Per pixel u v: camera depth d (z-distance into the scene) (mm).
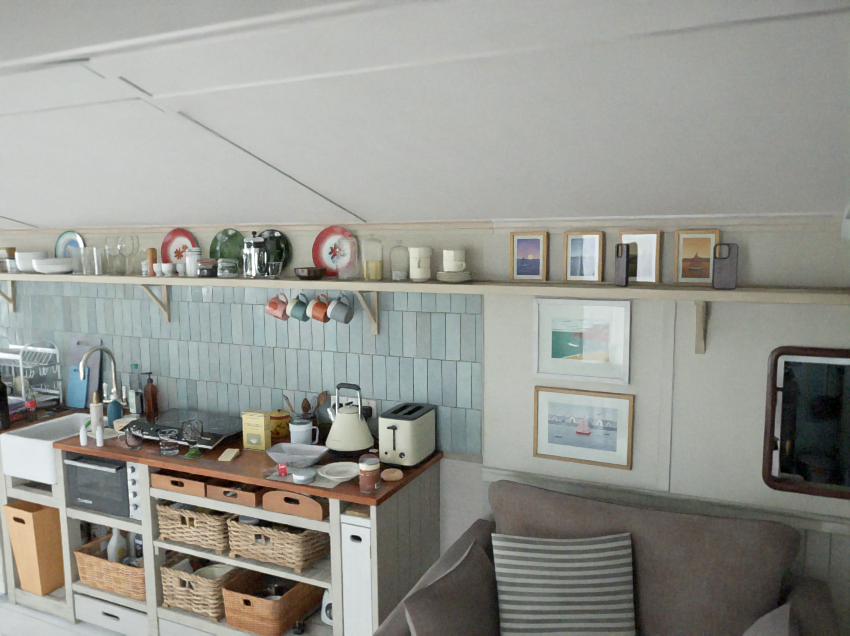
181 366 3584
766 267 2380
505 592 2198
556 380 2744
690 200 2277
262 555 2760
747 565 2165
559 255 2681
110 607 3177
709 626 2166
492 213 2666
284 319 3084
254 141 2164
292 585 3026
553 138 1895
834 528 2371
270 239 3242
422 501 2861
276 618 2786
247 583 3193
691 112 1655
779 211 2291
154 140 2252
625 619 2175
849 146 1747
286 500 2761
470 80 1613
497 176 2245
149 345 3668
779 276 2366
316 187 2574
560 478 2765
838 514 2374
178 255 3488
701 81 1505
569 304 2660
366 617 2563
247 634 2827
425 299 2942
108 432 3337
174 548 2949
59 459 3200
